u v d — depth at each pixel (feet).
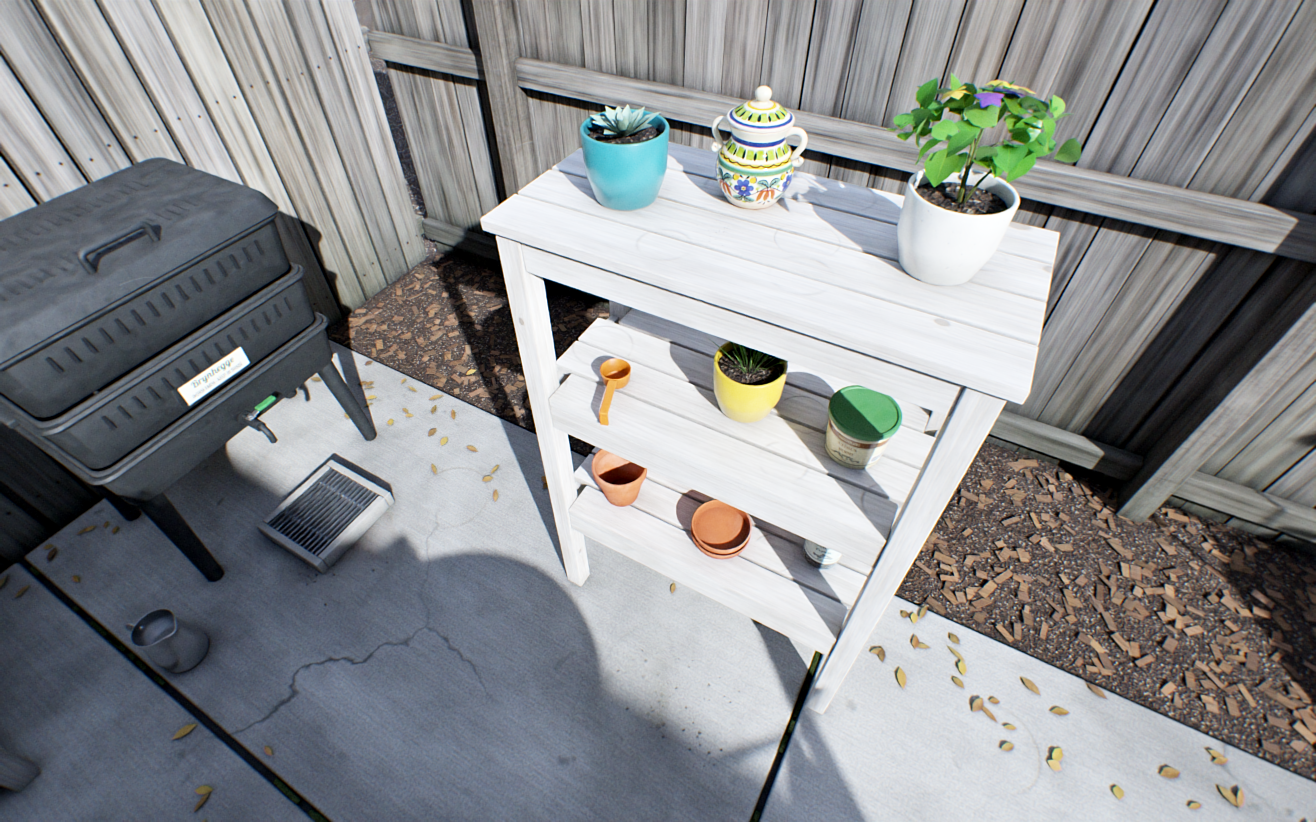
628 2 4.980
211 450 4.620
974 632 4.636
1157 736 4.118
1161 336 4.579
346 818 3.879
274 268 4.556
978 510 5.401
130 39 4.740
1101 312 4.676
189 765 4.098
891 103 4.500
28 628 4.770
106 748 4.175
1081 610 4.755
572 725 4.243
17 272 3.665
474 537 5.287
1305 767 3.976
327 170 6.573
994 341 2.090
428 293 7.716
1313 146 3.529
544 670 4.506
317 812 3.914
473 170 7.143
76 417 3.710
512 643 4.648
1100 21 3.653
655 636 4.669
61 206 4.211
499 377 6.660
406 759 4.108
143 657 4.605
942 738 4.140
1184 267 4.226
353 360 6.858
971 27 3.974
